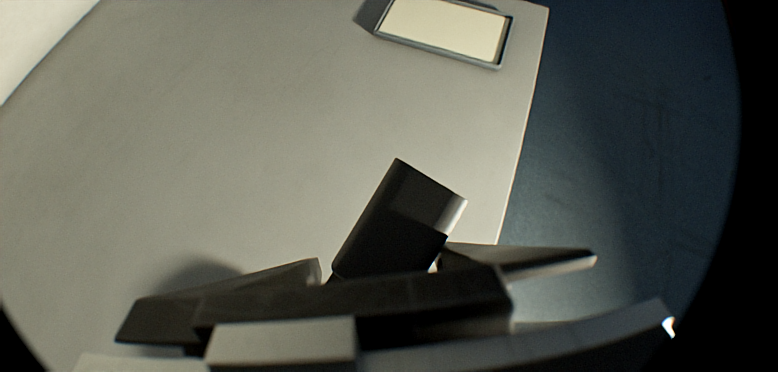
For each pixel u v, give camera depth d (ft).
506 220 3.836
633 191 3.836
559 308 3.298
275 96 1.579
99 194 1.389
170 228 1.293
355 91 1.557
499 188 1.272
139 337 0.185
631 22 5.226
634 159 4.042
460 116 1.446
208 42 1.800
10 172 1.480
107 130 1.560
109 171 1.444
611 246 3.549
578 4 5.510
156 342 0.182
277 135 1.471
